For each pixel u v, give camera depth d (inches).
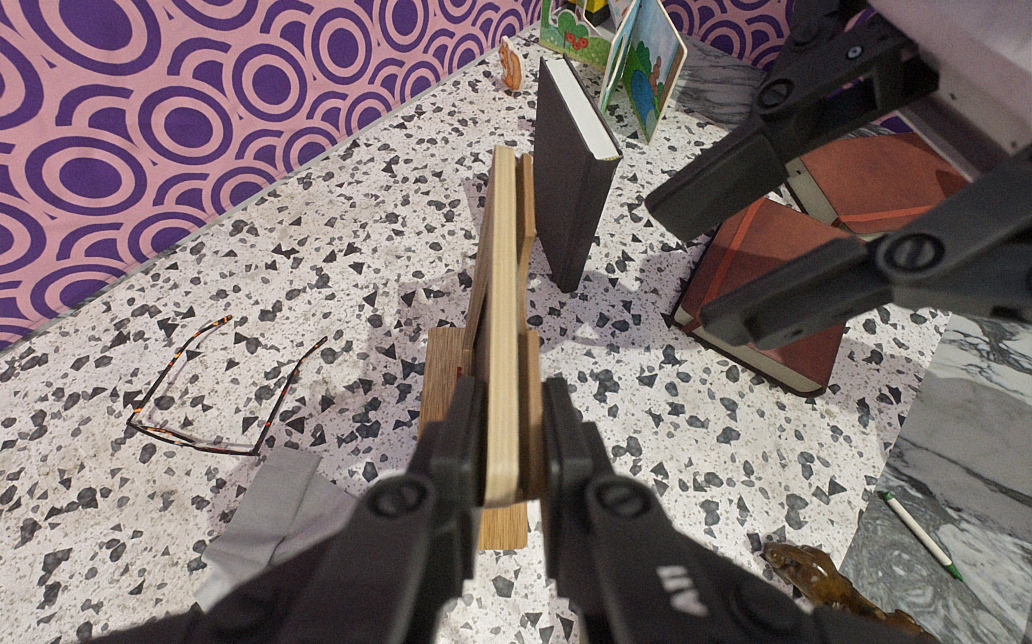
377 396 17.71
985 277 3.08
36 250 17.01
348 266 20.73
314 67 20.93
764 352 17.24
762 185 5.07
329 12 19.84
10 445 16.42
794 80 4.27
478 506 3.37
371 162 24.10
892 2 3.63
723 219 5.56
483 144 25.03
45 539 14.97
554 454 2.80
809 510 16.07
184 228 21.03
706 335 18.87
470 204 22.81
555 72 14.52
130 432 16.77
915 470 16.88
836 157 22.77
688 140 25.66
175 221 20.48
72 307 19.32
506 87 27.61
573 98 13.89
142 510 15.48
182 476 16.06
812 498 16.27
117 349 18.39
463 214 22.47
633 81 26.31
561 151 14.93
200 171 19.91
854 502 16.24
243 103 19.47
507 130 25.66
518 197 5.03
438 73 27.29
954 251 3.09
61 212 16.86
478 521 3.39
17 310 17.81
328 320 19.32
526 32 30.69
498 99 27.02
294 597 2.00
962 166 4.14
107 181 17.38
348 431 17.01
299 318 19.33
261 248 21.10
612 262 21.25
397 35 23.32
